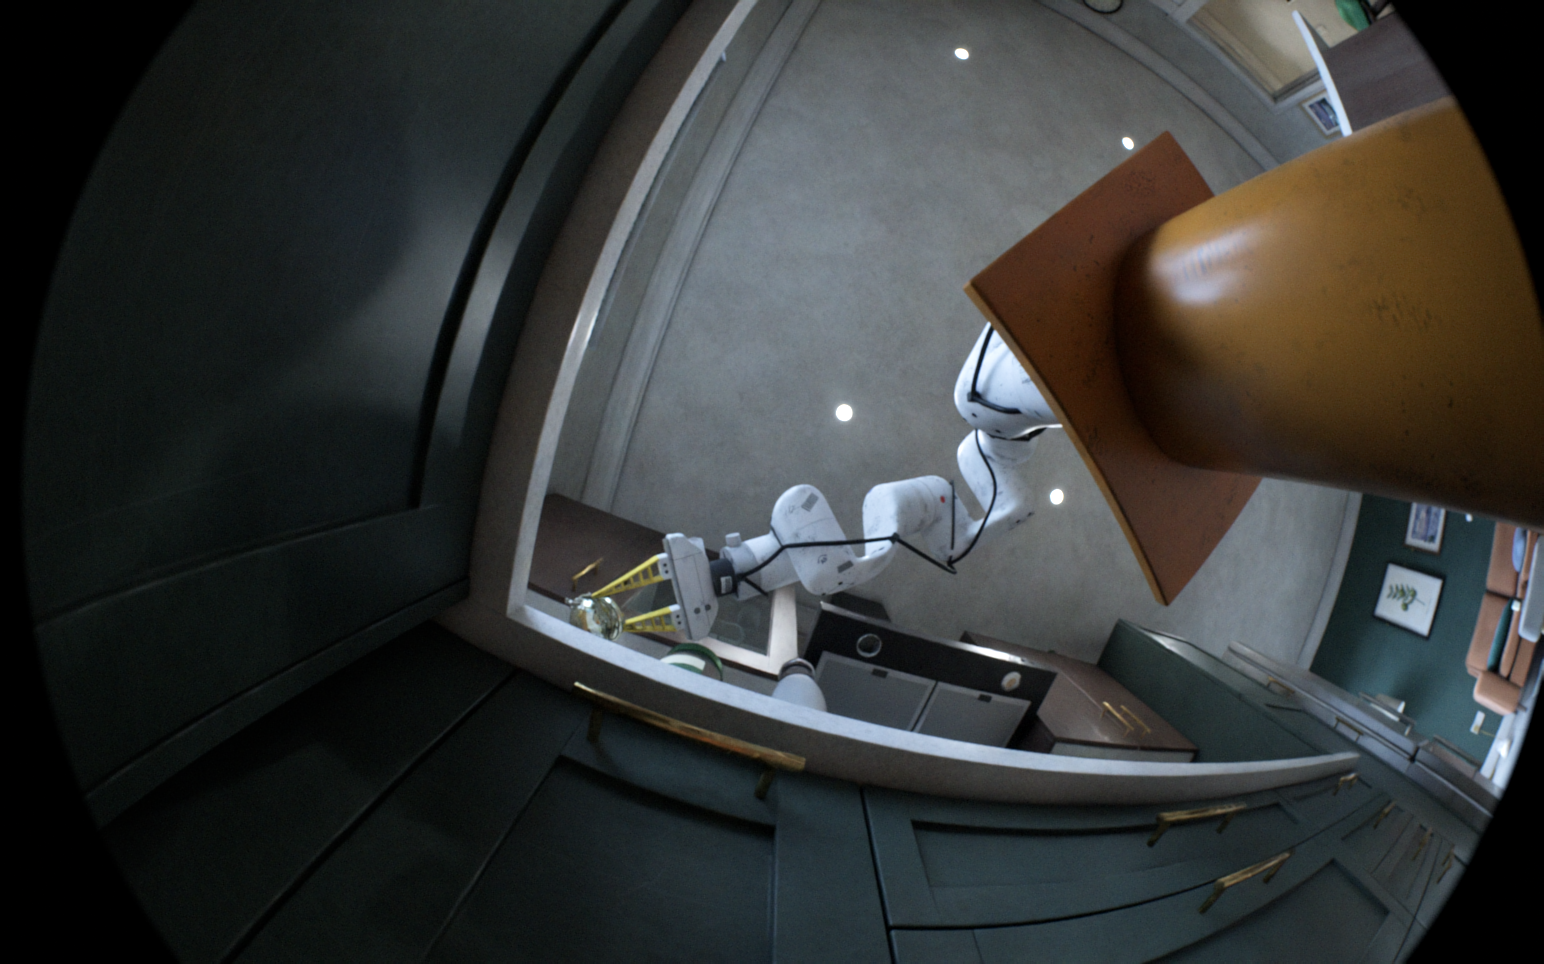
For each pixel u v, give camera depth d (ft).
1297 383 0.294
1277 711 2.756
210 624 0.262
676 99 0.887
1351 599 6.085
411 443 0.721
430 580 0.855
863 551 6.812
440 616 1.054
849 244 6.238
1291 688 3.373
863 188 6.113
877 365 6.471
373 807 0.465
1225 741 3.019
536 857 0.579
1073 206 0.591
